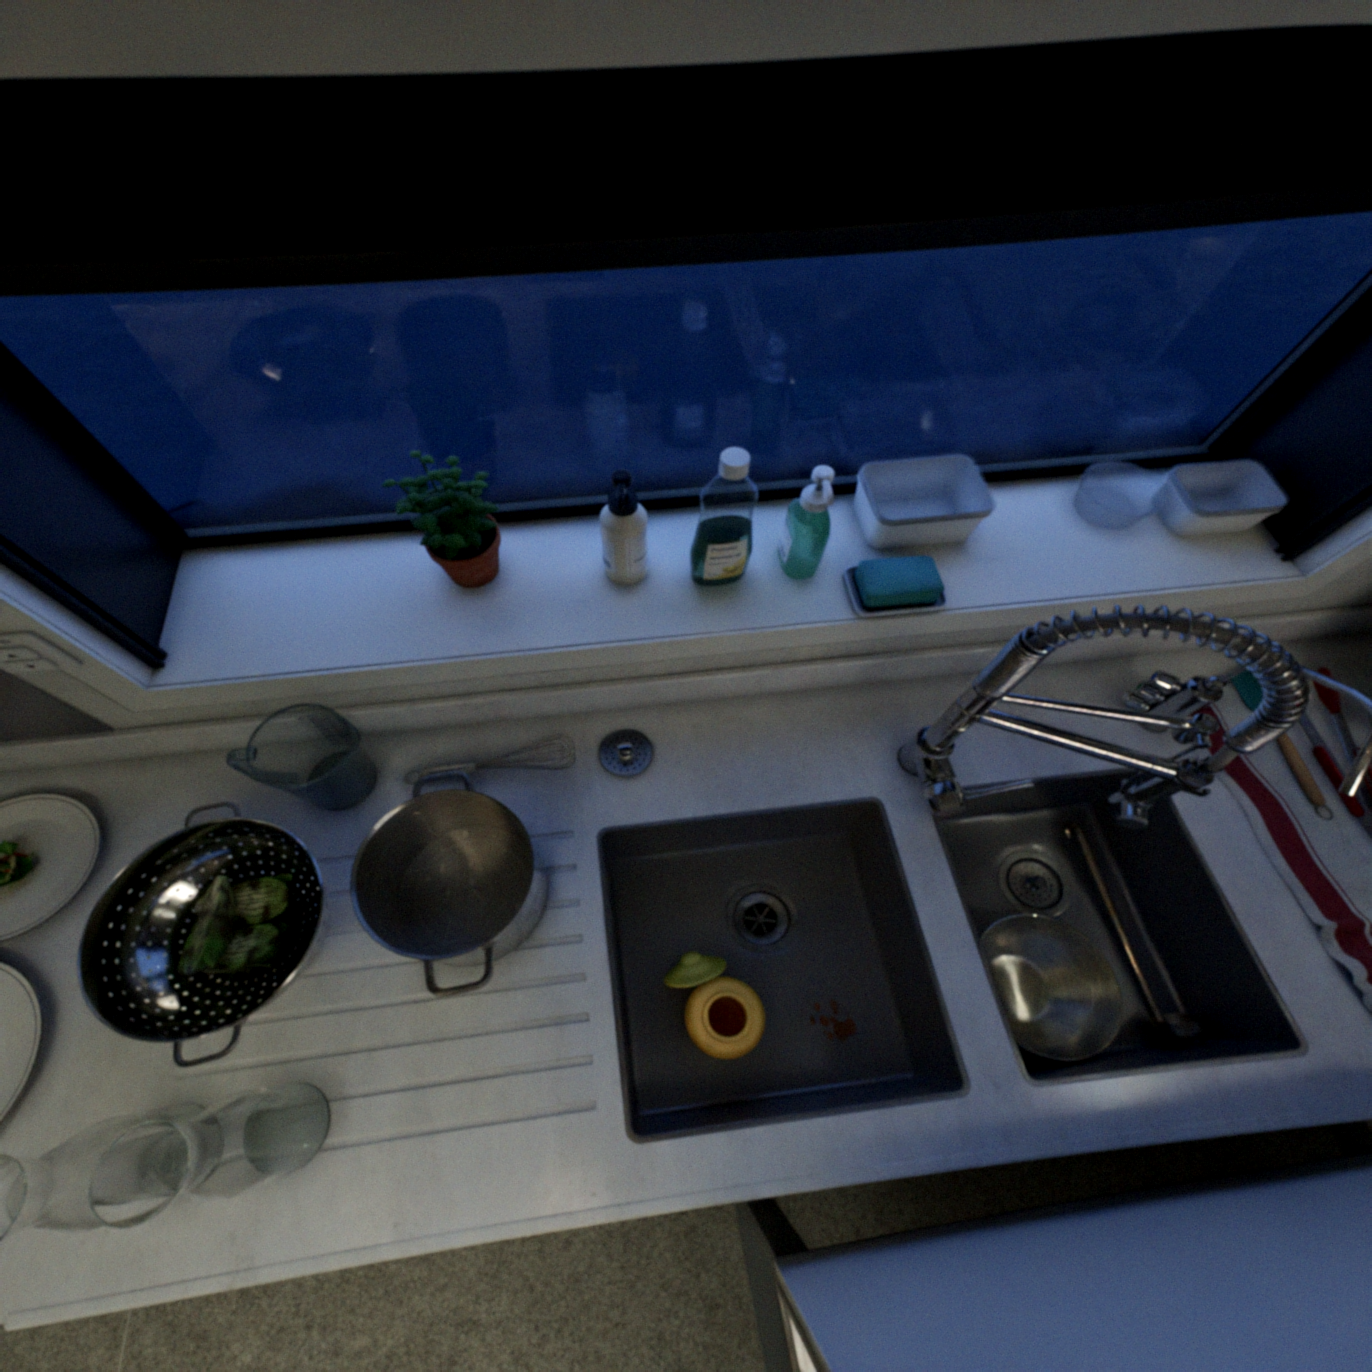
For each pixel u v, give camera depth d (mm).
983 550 1017
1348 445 928
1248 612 1077
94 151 418
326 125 417
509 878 949
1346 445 930
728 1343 1413
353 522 1029
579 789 1019
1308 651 1150
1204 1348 526
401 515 1077
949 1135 817
